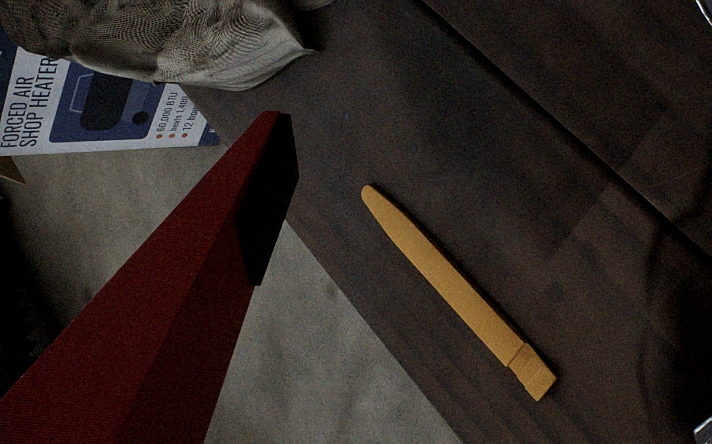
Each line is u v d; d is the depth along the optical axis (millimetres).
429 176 368
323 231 422
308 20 413
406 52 370
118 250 2499
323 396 1894
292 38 403
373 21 382
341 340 1830
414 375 388
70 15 482
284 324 1968
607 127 305
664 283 296
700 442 289
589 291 318
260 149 142
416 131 371
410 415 1705
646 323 302
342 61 399
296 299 1926
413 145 372
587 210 315
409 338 387
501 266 346
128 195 2422
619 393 313
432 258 367
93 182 2565
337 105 405
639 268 302
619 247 307
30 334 2761
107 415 94
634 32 294
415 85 368
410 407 1702
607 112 305
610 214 308
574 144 317
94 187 2564
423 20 361
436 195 367
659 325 299
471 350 362
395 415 1736
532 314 337
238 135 464
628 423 312
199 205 129
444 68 356
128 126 1851
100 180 2532
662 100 289
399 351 393
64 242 2752
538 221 331
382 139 386
